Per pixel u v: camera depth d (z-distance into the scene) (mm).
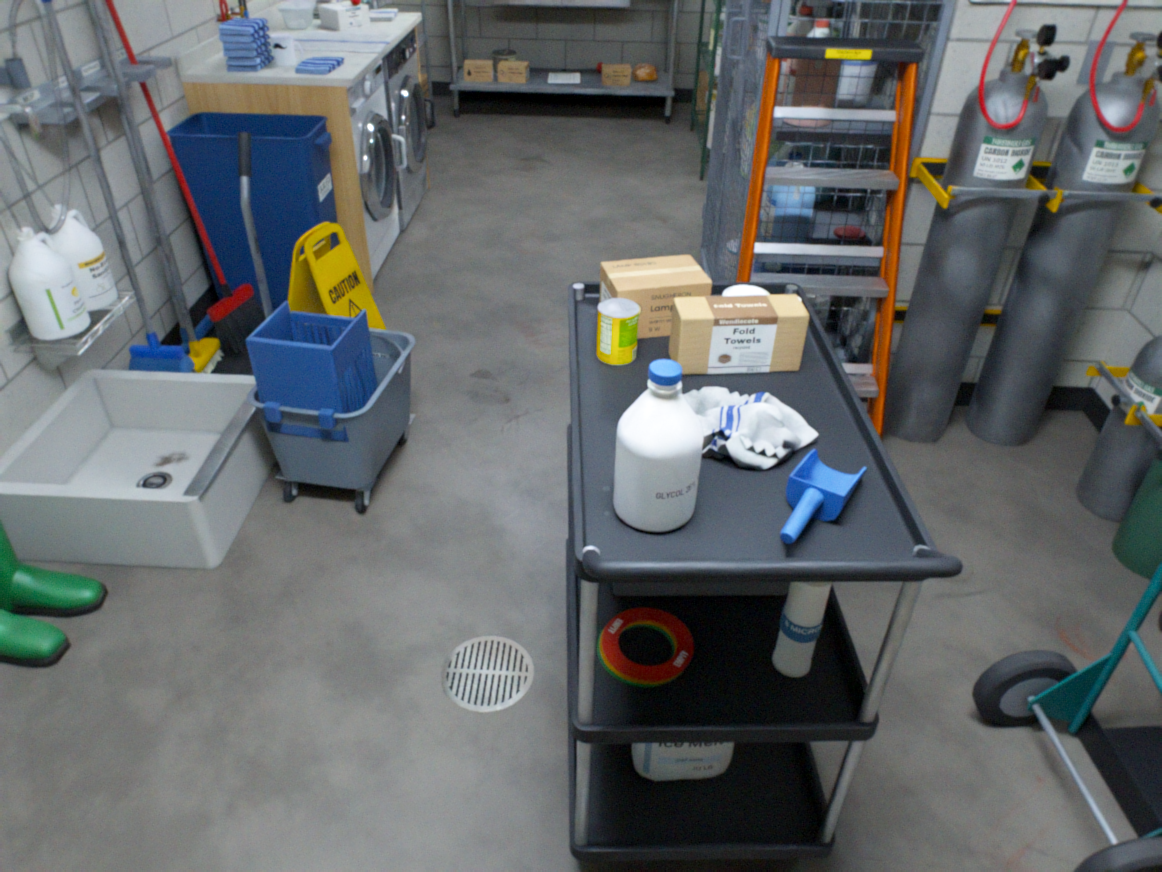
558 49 6120
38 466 2445
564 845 1747
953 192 2348
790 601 1405
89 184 2705
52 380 2565
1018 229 2695
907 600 1212
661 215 4508
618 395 1524
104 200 2789
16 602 2186
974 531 2540
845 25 3427
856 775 1885
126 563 2361
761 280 2554
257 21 3234
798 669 1473
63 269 2321
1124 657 2164
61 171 2565
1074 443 2908
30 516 2274
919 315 2678
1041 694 1885
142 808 1797
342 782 1853
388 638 2177
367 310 2987
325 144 3168
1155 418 2321
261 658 2119
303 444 2431
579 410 1482
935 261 2568
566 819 1793
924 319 2666
